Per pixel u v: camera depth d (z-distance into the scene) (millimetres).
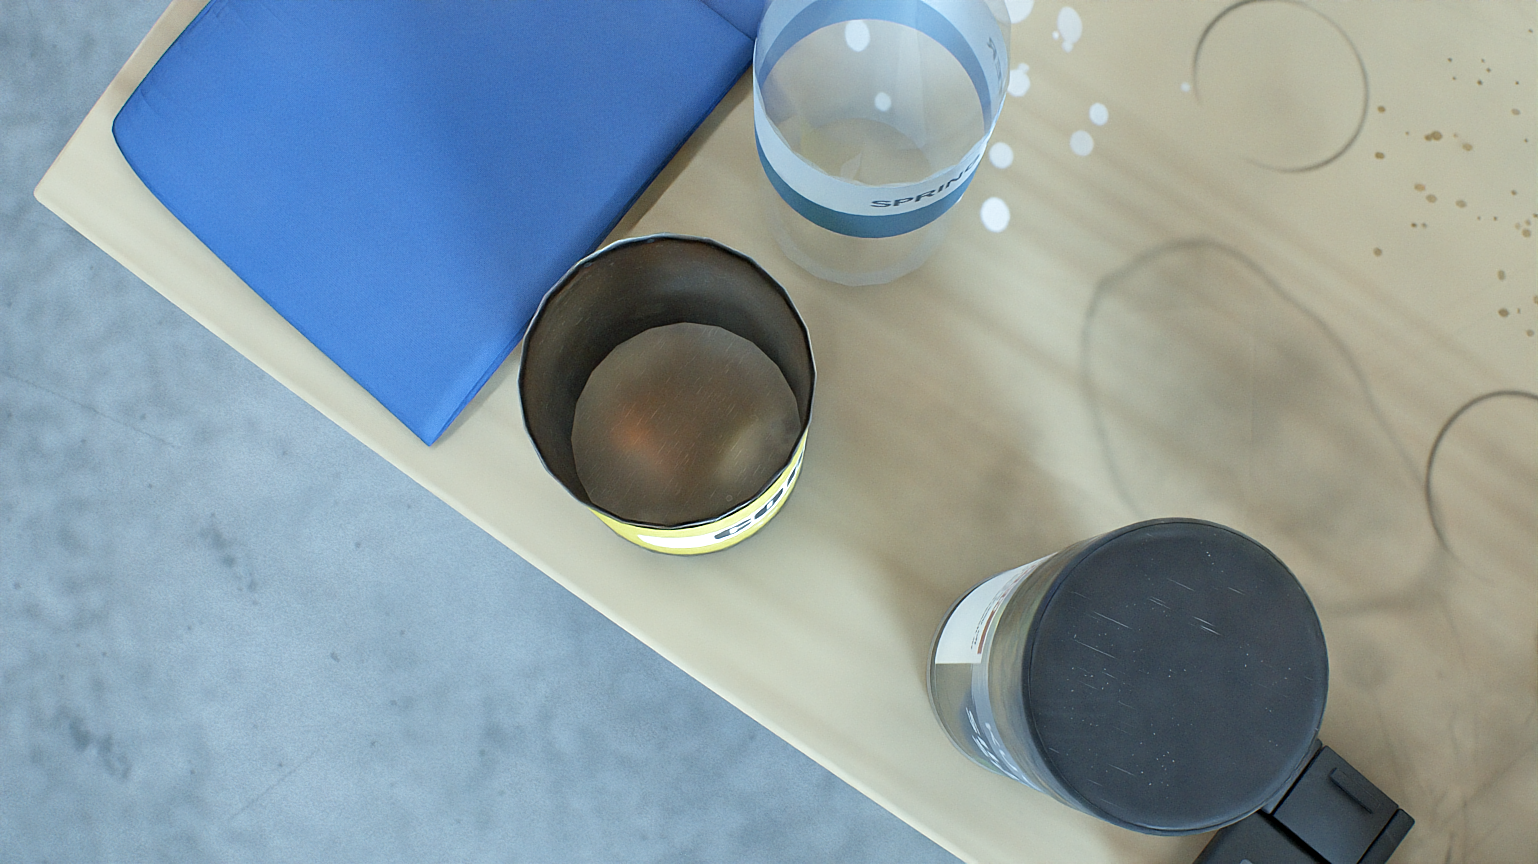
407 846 1391
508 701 1408
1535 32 549
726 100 545
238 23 538
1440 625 522
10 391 1445
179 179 533
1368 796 493
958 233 539
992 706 373
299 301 529
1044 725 326
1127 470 529
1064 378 533
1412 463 529
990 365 533
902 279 537
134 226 540
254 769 1400
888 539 526
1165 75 546
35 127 1479
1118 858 512
